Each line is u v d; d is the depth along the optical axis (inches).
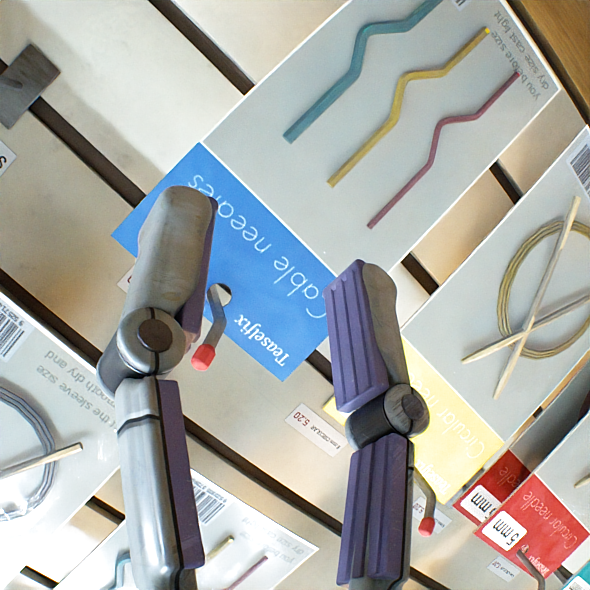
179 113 10.81
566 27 12.42
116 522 13.18
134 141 10.73
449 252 13.39
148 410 3.05
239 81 11.23
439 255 13.34
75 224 10.87
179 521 2.76
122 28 9.99
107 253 11.23
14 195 10.35
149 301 3.50
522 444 12.93
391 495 3.71
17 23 9.37
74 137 10.65
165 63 10.44
